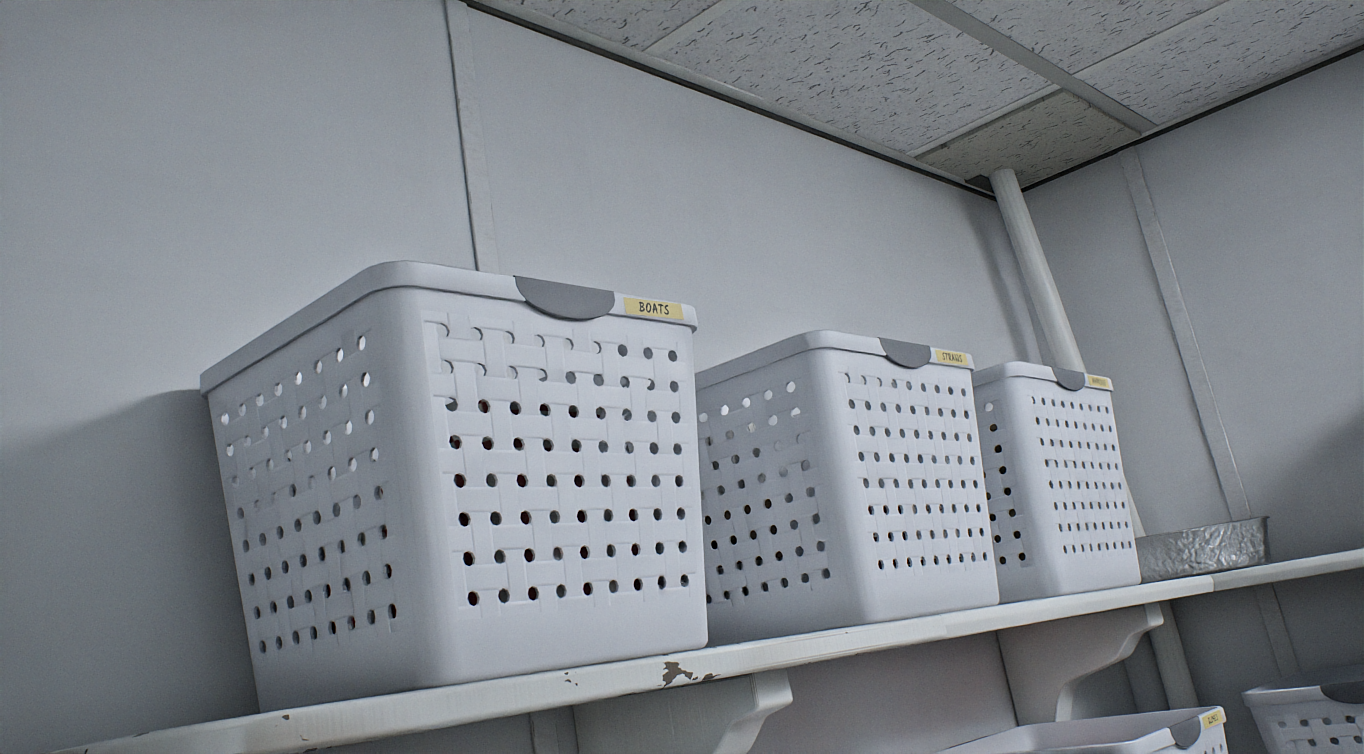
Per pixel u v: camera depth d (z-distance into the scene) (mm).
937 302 1816
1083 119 1818
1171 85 1770
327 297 746
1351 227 1715
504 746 984
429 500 690
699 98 1525
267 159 1009
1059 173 2037
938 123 1769
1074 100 1745
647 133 1417
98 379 841
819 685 1306
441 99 1184
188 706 811
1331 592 1677
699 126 1503
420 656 672
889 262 1747
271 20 1062
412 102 1154
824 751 1275
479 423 728
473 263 1141
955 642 1534
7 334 806
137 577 815
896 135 1787
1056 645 1550
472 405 727
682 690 959
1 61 868
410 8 1196
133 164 917
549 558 740
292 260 993
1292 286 1761
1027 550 1251
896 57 1547
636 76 1440
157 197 922
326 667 738
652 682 774
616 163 1355
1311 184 1760
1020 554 1298
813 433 1016
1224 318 1823
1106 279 1961
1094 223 1987
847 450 1011
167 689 805
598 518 778
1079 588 1261
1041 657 1562
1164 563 1633
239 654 849
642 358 847
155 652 807
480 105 1223
